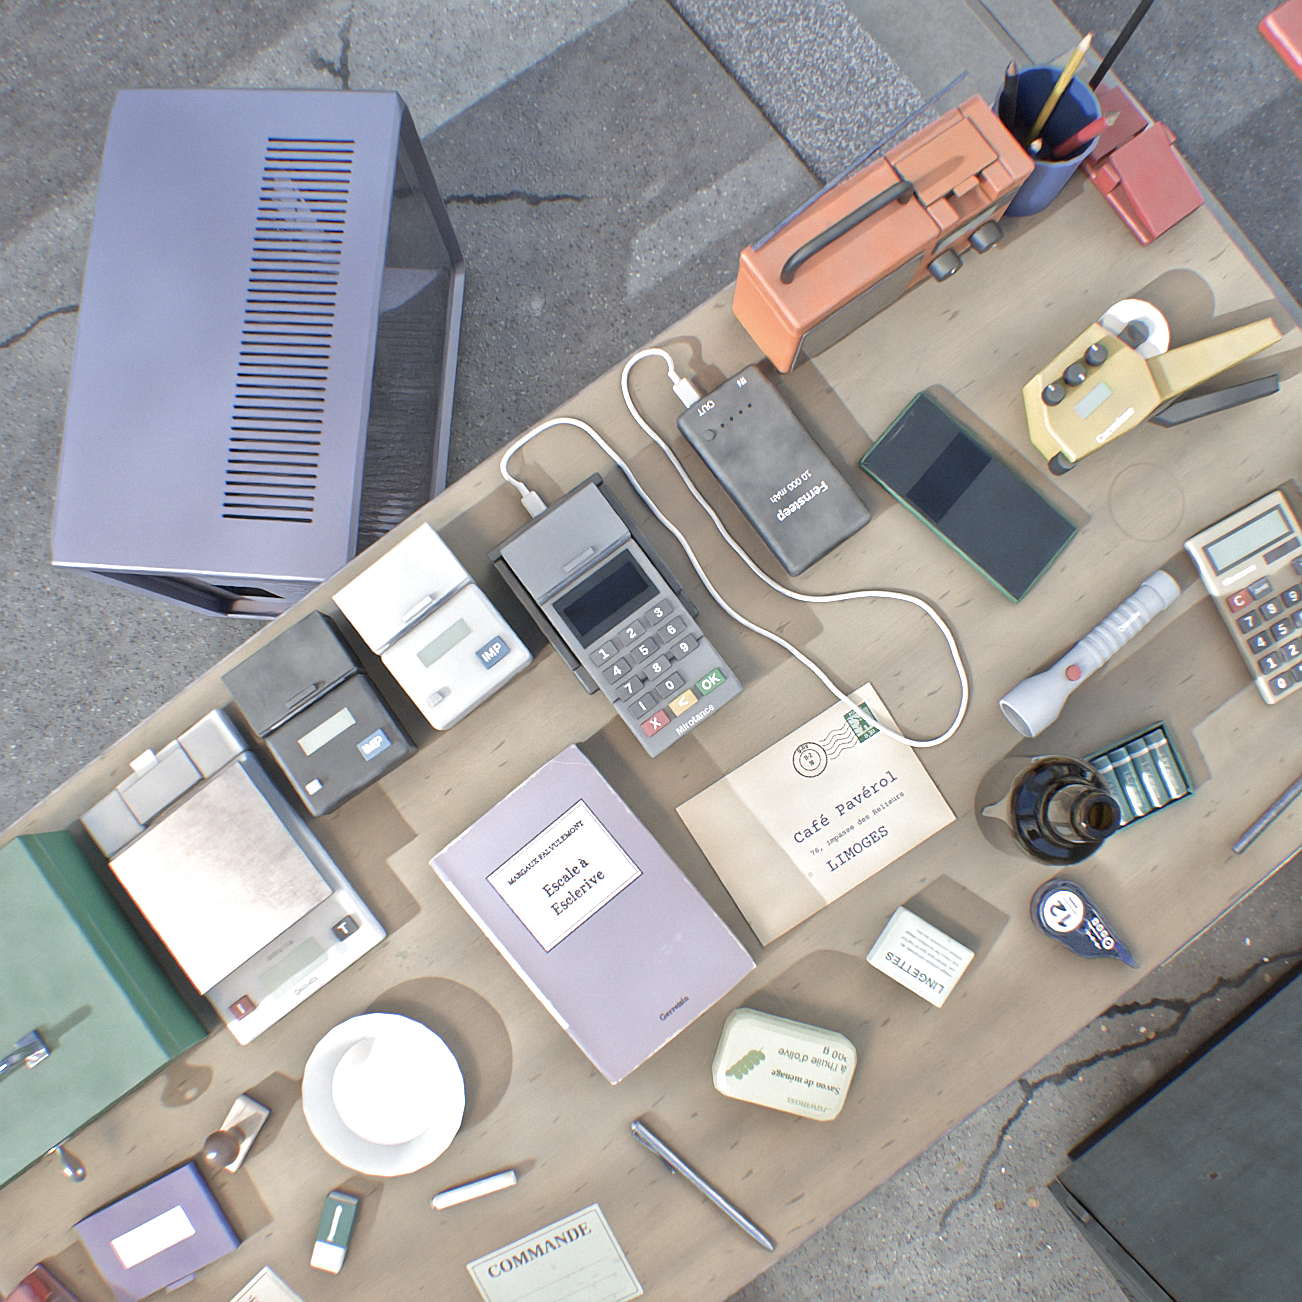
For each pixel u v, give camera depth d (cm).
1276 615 96.2
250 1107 92.8
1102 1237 136.2
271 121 124.3
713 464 96.0
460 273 170.1
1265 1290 108.8
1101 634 94.8
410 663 92.9
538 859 92.5
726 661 97.0
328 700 92.7
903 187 84.0
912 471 97.0
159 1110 94.3
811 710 96.7
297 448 121.8
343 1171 94.1
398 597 92.7
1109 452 98.2
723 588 97.4
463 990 95.1
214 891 92.3
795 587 97.4
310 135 124.2
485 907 92.3
